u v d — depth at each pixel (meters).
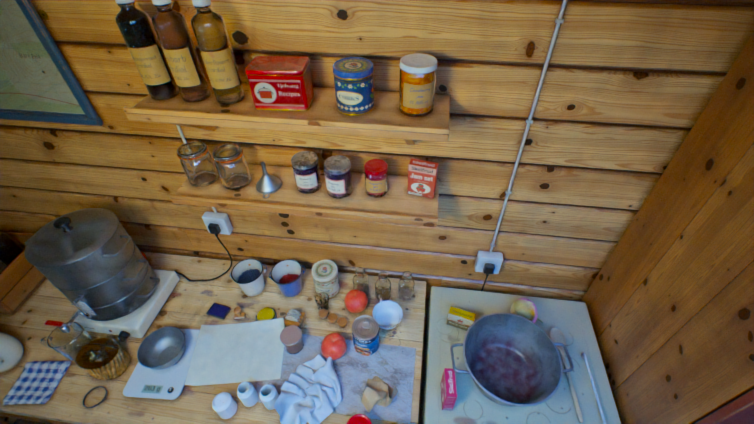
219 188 1.107
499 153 1.050
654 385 0.962
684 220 0.906
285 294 1.408
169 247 1.575
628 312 1.106
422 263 1.428
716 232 0.805
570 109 0.937
